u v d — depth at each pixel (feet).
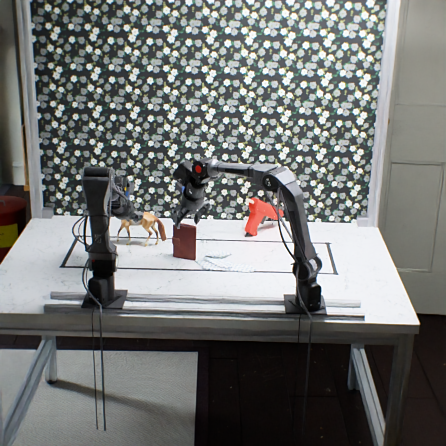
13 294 8.311
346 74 9.715
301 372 11.698
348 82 9.751
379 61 9.649
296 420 10.590
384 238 13.051
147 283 8.626
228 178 10.241
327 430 10.400
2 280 8.617
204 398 10.986
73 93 9.861
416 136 12.341
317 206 10.363
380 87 9.666
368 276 8.920
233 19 9.493
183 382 11.348
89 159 10.178
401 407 8.307
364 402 9.900
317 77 9.734
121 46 9.635
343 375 11.651
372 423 9.331
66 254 9.302
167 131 10.022
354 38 9.551
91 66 9.732
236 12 9.462
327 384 11.416
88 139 10.079
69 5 9.465
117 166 10.206
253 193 10.311
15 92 18.541
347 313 7.936
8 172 19.269
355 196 10.302
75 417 10.512
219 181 10.258
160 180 10.267
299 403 10.958
